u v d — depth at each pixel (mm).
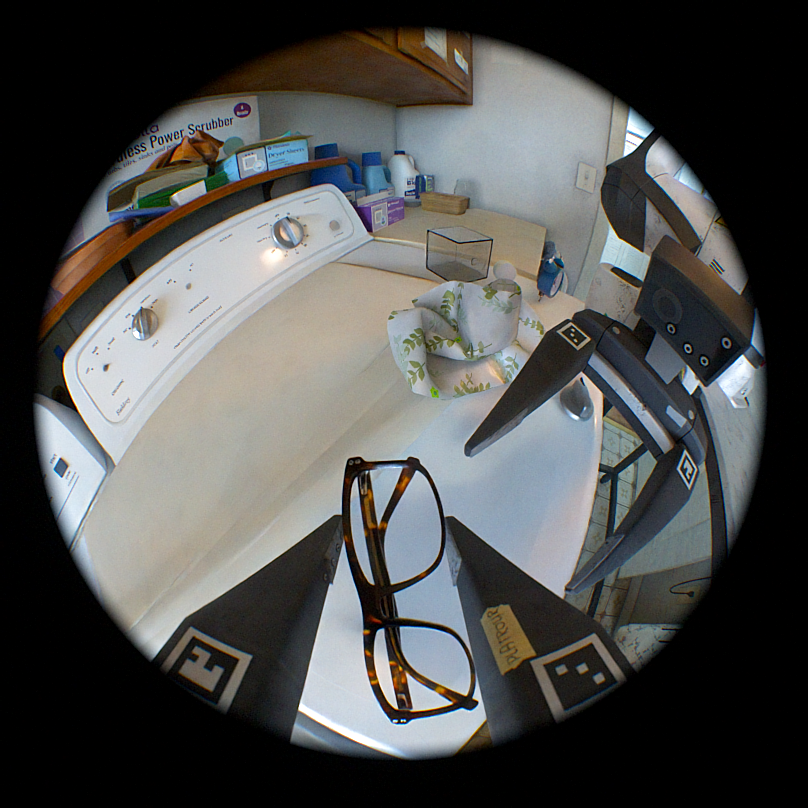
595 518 906
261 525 149
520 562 152
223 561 125
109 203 98
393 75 263
